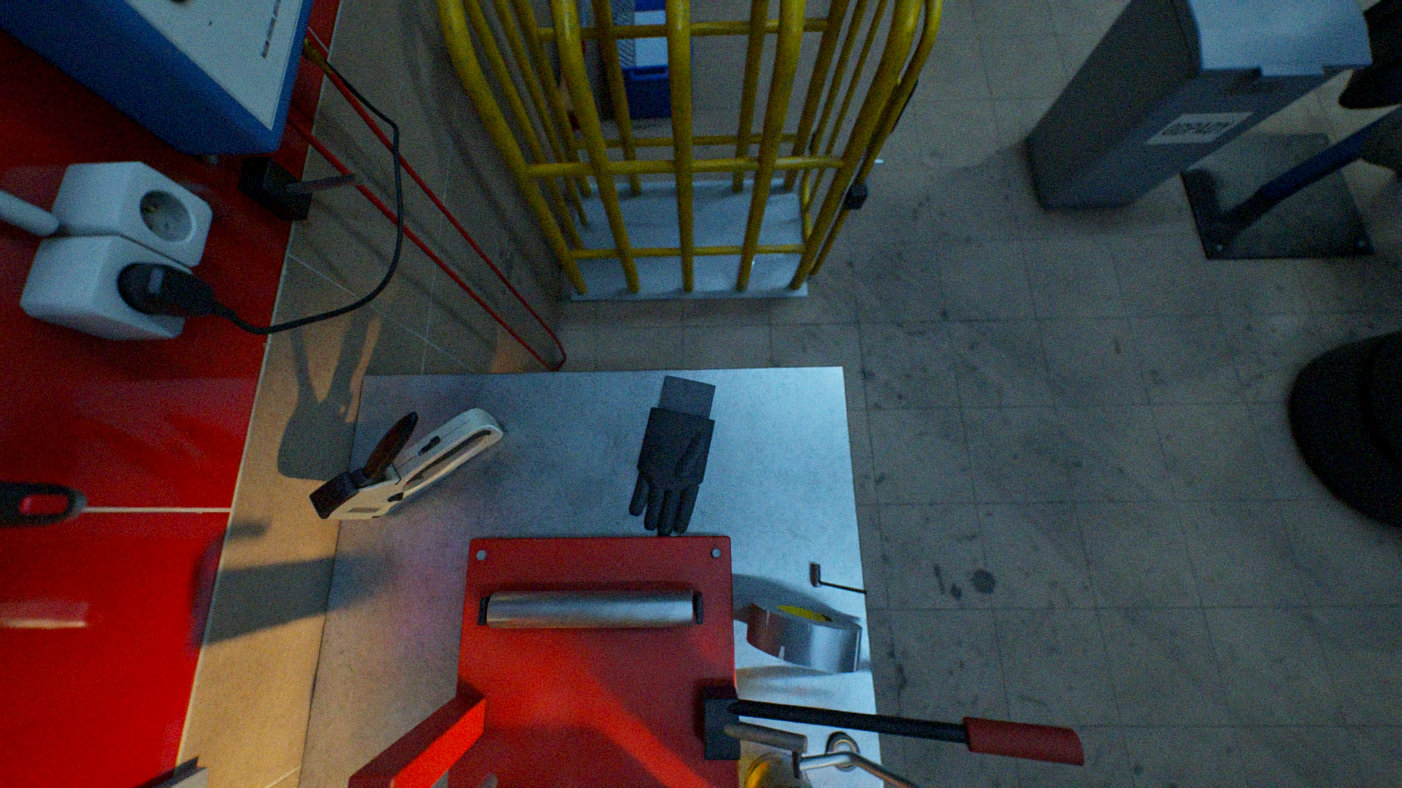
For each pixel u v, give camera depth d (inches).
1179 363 62.10
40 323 13.93
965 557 57.11
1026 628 55.05
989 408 61.40
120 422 15.82
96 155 15.31
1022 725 17.52
